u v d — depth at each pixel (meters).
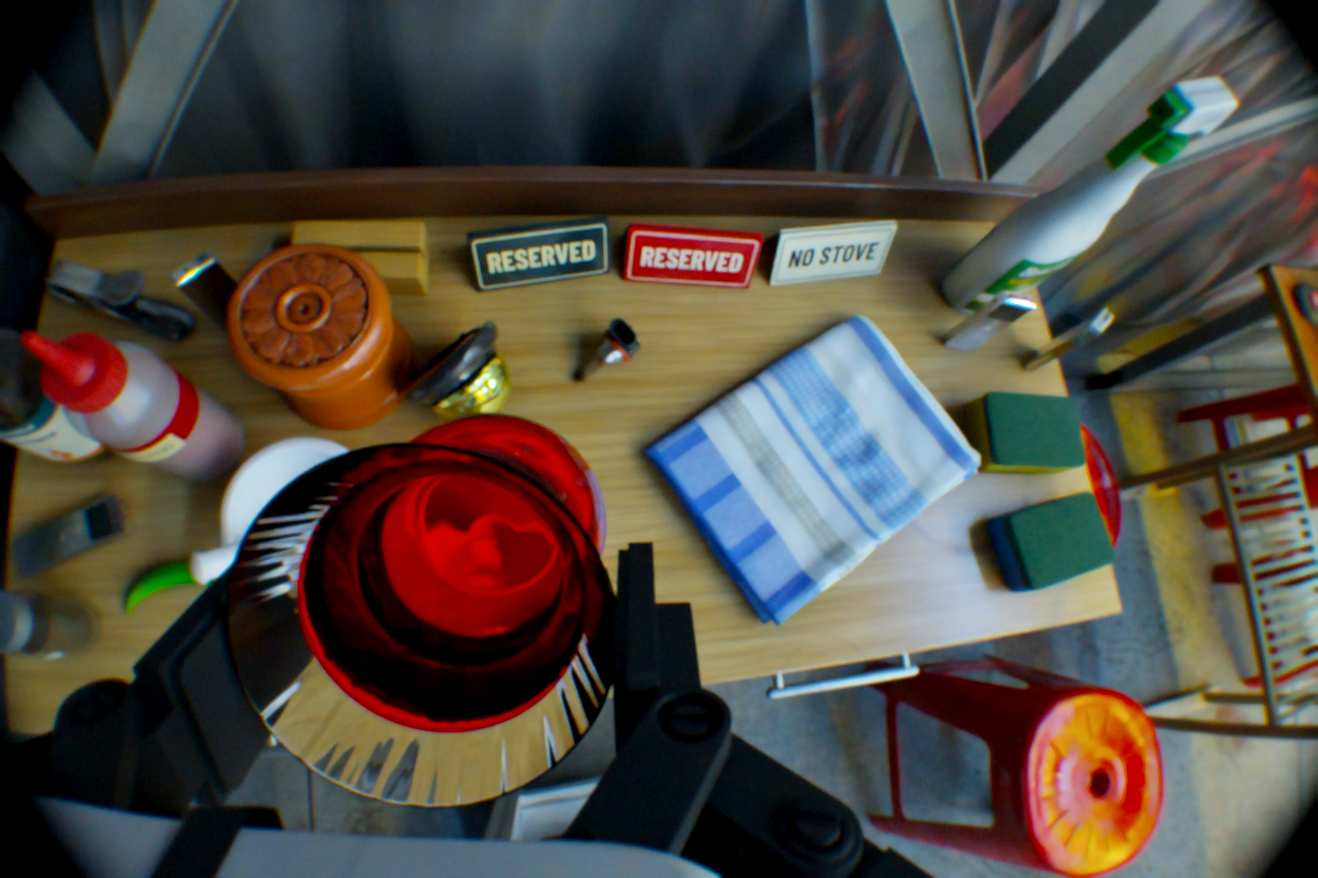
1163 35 0.482
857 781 1.275
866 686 1.334
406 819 1.118
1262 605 1.430
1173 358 1.430
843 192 0.560
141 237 0.480
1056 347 0.544
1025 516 0.508
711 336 0.541
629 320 0.532
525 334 0.513
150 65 0.391
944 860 1.254
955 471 0.520
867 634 0.491
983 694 1.036
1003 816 0.903
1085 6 0.839
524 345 0.510
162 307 0.461
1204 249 1.919
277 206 0.483
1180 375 1.733
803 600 0.464
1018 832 0.876
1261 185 2.105
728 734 0.086
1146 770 0.912
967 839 0.986
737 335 0.546
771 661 0.473
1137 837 0.878
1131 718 0.932
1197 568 1.565
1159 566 1.545
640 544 0.127
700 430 0.500
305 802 1.095
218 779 0.100
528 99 0.958
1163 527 1.580
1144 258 1.846
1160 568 1.544
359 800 1.113
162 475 0.434
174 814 0.091
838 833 0.075
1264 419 1.719
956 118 0.574
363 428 0.470
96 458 0.416
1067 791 0.882
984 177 0.655
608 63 0.909
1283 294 0.874
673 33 0.870
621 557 0.125
